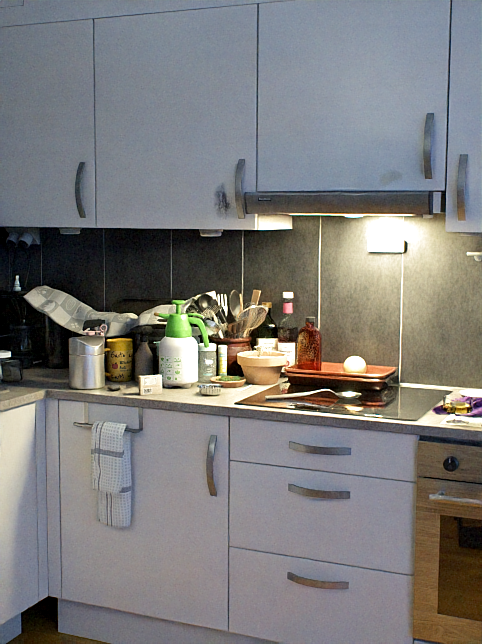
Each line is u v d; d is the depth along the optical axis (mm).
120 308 3814
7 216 3593
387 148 2977
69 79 3423
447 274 3274
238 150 3183
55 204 3500
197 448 3060
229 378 3366
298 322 3516
